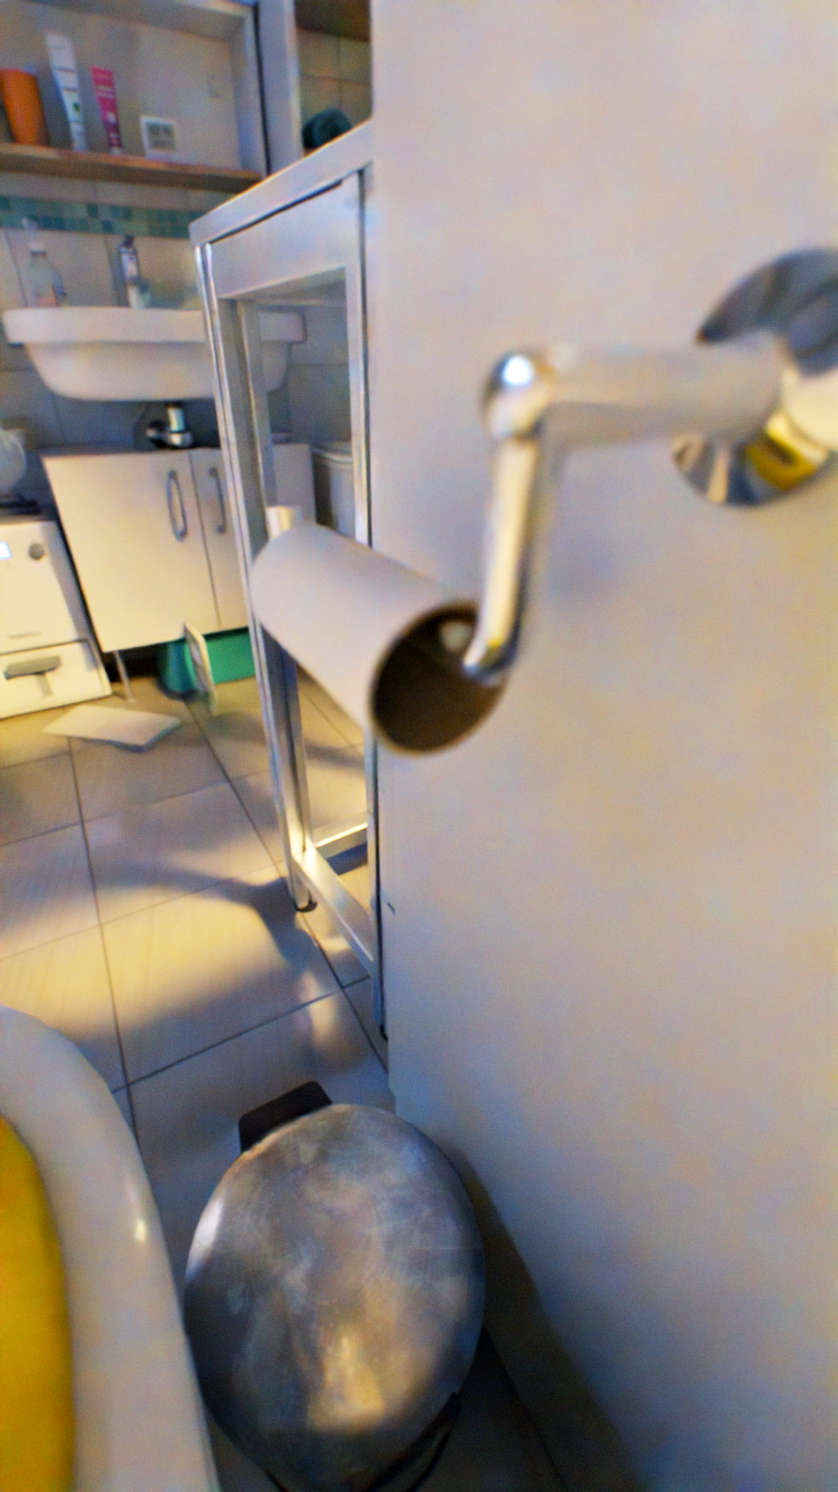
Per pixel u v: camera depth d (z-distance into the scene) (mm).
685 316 141
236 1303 362
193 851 1114
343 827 952
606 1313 326
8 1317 227
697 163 130
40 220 1285
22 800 1254
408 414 254
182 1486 207
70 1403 218
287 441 1489
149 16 1177
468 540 241
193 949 926
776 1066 179
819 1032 163
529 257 176
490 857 298
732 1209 214
